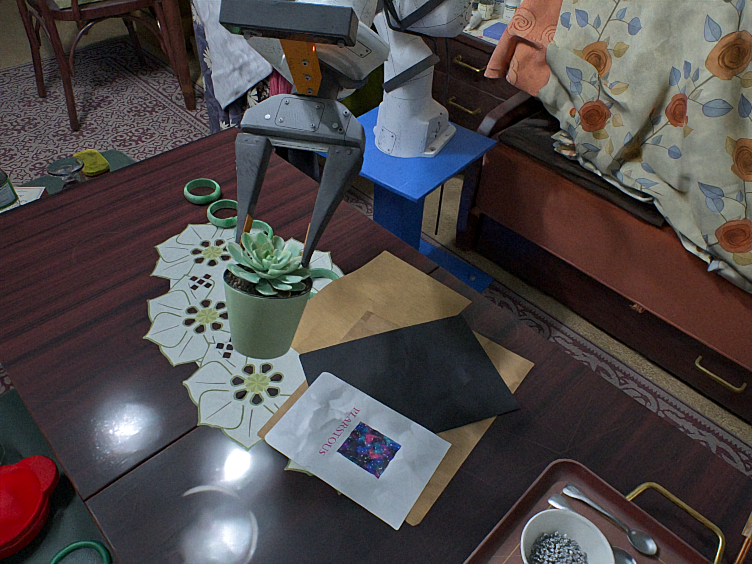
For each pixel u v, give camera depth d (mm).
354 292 890
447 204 2096
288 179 1121
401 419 731
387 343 821
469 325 859
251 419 729
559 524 606
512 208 1629
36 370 774
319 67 608
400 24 1189
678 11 1091
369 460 689
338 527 635
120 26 3210
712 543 636
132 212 1029
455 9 1124
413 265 952
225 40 1610
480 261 1874
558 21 1287
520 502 641
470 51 1824
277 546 618
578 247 1523
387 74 1287
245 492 661
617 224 1402
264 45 700
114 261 935
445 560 613
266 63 1579
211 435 712
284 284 571
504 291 1768
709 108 1080
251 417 732
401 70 1254
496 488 674
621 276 1467
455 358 808
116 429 714
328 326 845
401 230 1537
